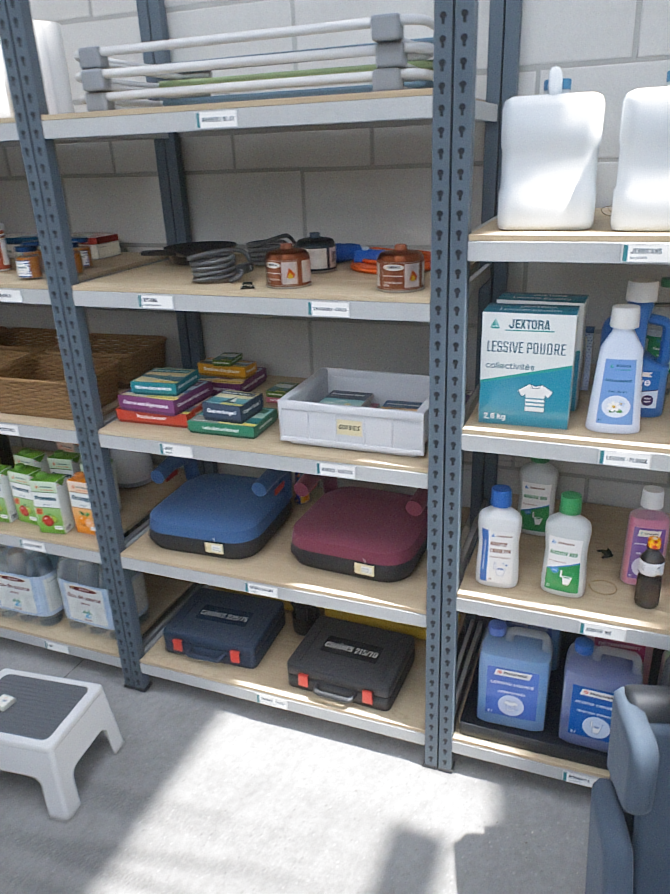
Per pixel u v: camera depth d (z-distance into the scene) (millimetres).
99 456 2028
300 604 2364
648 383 1587
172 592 2654
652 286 1528
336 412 1755
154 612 2543
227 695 2326
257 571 2029
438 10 1304
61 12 2223
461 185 1404
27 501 2311
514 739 1901
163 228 2382
